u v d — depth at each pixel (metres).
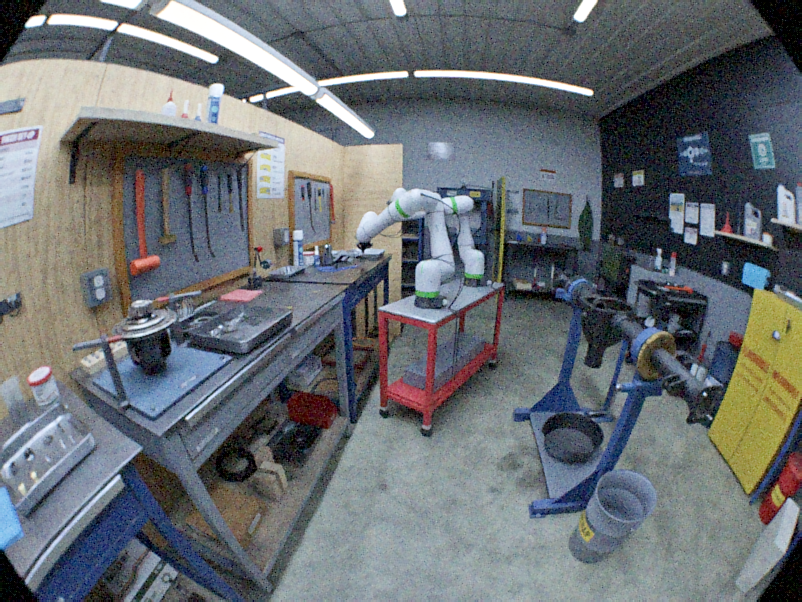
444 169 4.686
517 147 4.355
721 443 1.050
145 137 0.702
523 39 2.111
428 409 1.699
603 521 0.743
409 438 1.761
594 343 1.246
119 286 0.748
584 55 2.059
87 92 0.386
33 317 0.387
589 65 2.237
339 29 2.158
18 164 0.218
